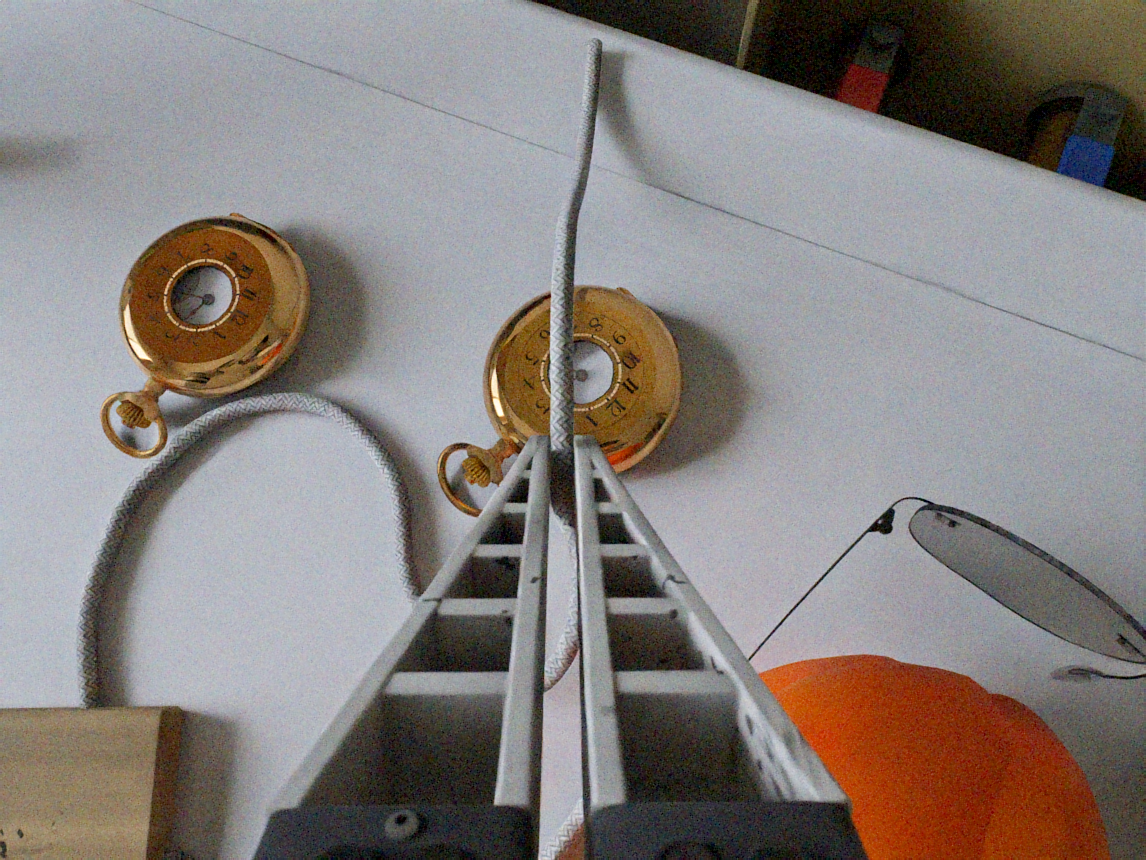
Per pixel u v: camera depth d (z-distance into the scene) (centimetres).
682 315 20.4
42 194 22.3
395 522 19.2
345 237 21.5
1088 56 32.1
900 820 11.0
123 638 19.3
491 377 19.1
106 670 19.2
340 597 19.2
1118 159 36.4
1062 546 18.6
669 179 21.5
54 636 19.4
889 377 19.7
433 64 22.7
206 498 20.0
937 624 18.3
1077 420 19.2
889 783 11.3
